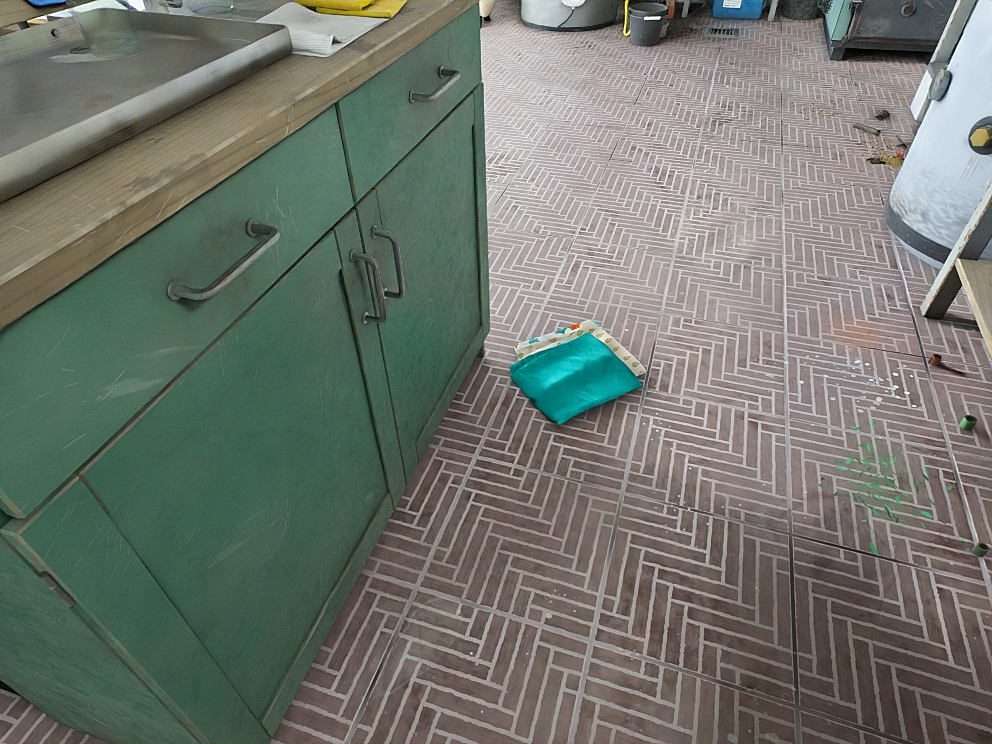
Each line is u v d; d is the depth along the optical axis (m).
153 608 0.637
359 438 1.033
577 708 1.052
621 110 3.085
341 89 0.737
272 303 0.722
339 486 0.998
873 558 1.253
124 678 0.686
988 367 1.663
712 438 1.490
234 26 0.781
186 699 0.721
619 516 1.330
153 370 0.572
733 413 1.550
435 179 1.123
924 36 3.324
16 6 0.738
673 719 1.039
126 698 0.753
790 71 3.457
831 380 1.634
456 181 1.225
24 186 0.498
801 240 2.152
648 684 1.079
